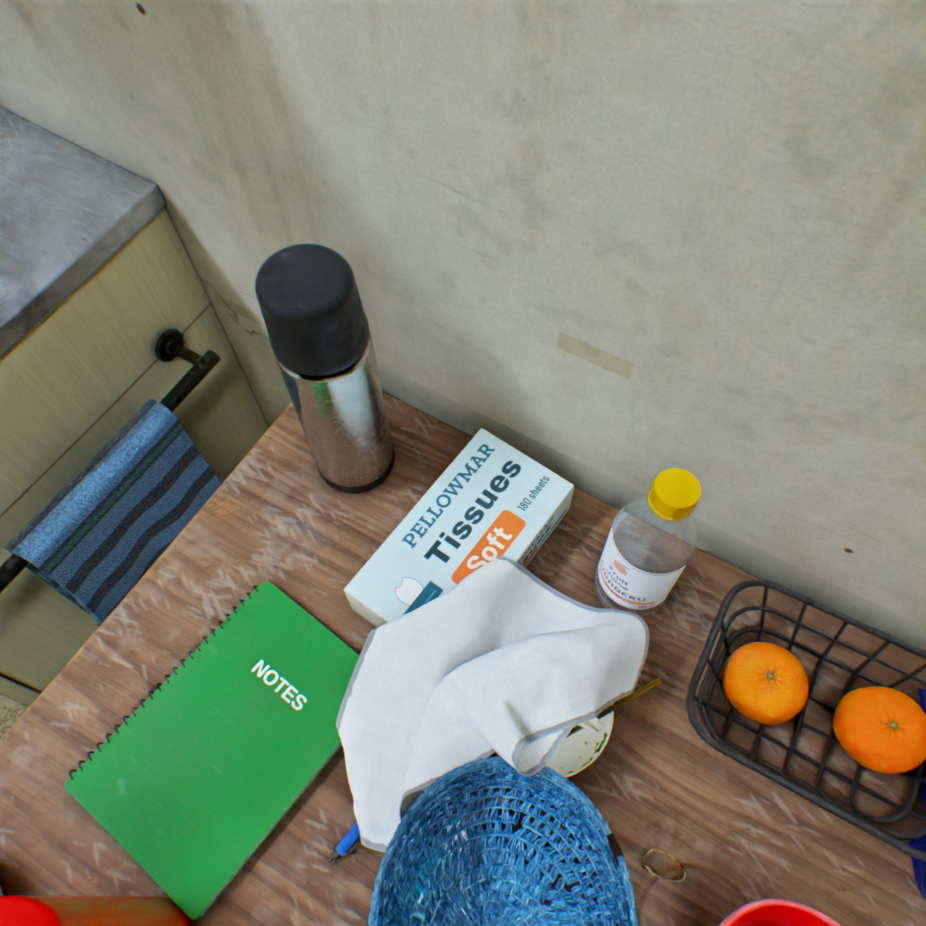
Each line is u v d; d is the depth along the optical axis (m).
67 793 0.651
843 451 0.566
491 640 0.671
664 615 0.713
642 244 0.509
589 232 0.524
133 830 0.627
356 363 0.609
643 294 0.542
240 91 0.602
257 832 0.624
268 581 0.719
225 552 0.745
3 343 0.704
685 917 0.607
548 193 0.516
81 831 0.639
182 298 0.878
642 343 0.582
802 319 0.491
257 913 0.610
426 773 0.612
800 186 0.425
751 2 0.370
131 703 0.682
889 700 0.627
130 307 0.817
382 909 0.546
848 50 0.366
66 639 0.980
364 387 0.636
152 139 0.718
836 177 0.412
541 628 0.691
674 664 0.692
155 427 0.822
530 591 0.699
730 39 0.386
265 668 0.682
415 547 0.691
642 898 0.612
